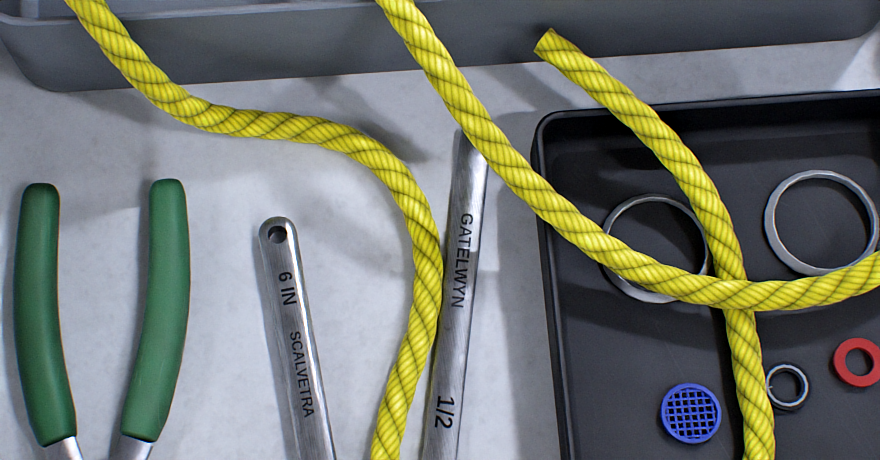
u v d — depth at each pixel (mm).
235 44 579
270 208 604
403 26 543
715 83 623
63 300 592
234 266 597
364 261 598
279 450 576
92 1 539
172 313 577
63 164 608
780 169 609
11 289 593
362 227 602
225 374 584
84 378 583
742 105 589
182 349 580
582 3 568
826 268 598
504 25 581
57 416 565
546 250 571
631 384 583
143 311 591
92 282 594
